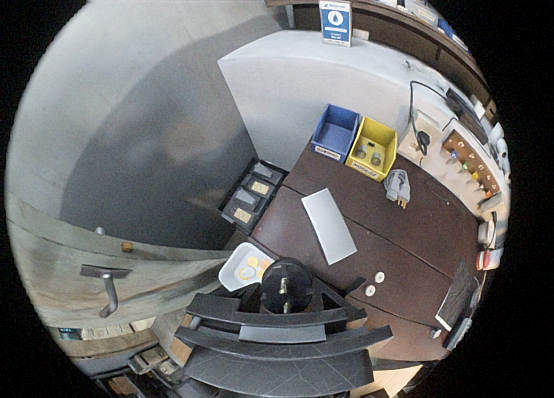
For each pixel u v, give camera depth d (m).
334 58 0.224
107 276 0.121
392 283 0.180
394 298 0.163
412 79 0.152
